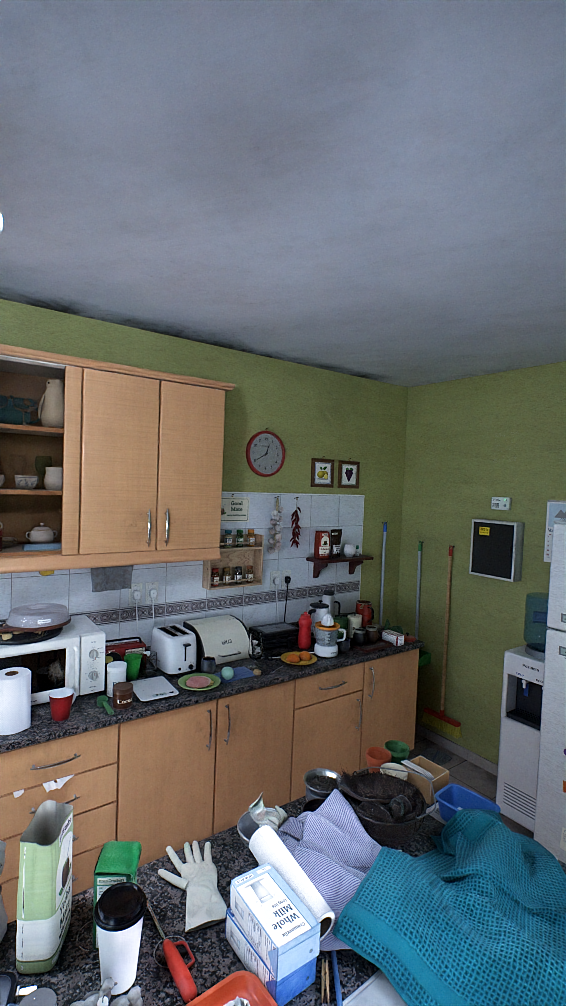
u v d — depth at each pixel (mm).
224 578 2863
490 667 3213
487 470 3239
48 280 1960
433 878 1066
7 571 1995
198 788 2241
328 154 1149
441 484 3526
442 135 1073
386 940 915
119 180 1281
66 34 862
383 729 2952
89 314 2354
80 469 2151
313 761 2640
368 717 2870
